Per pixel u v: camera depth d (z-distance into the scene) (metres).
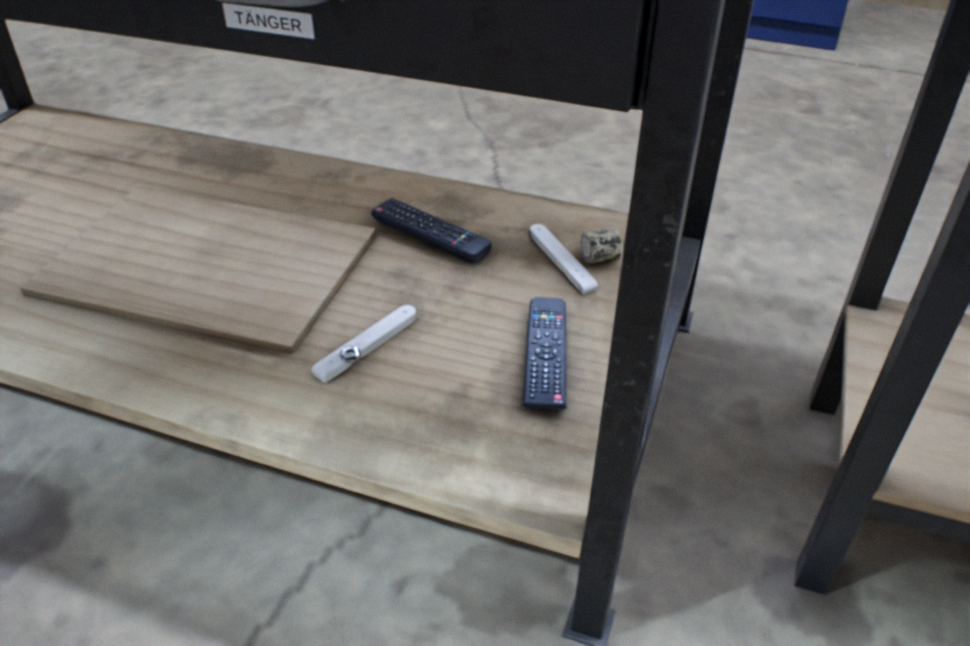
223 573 1.082
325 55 0.610
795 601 1.054
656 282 0.653
